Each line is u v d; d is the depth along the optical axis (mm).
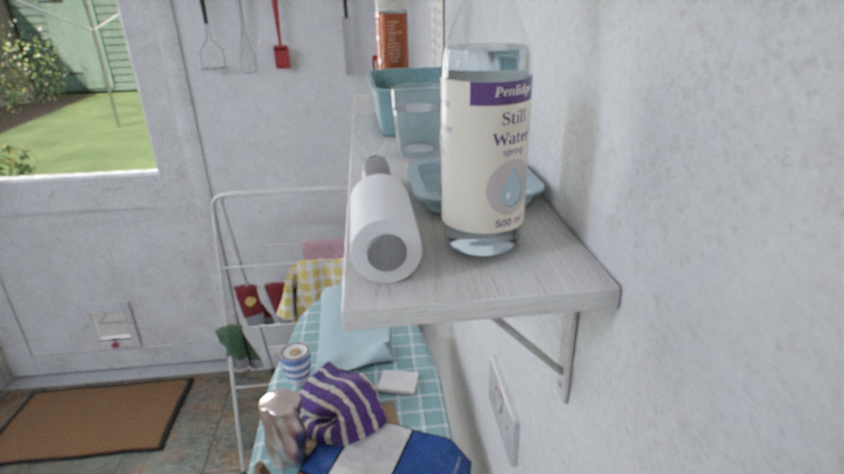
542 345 584
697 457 302
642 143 339
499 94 363
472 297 372
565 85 464
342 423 931
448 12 1070
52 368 2485
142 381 2446
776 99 225
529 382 648
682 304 306
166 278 2368
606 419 425
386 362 1155
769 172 232
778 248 230
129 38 1940
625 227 370
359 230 372
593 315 437
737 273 257
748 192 246
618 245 383
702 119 276
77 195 2159
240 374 2475
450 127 385
